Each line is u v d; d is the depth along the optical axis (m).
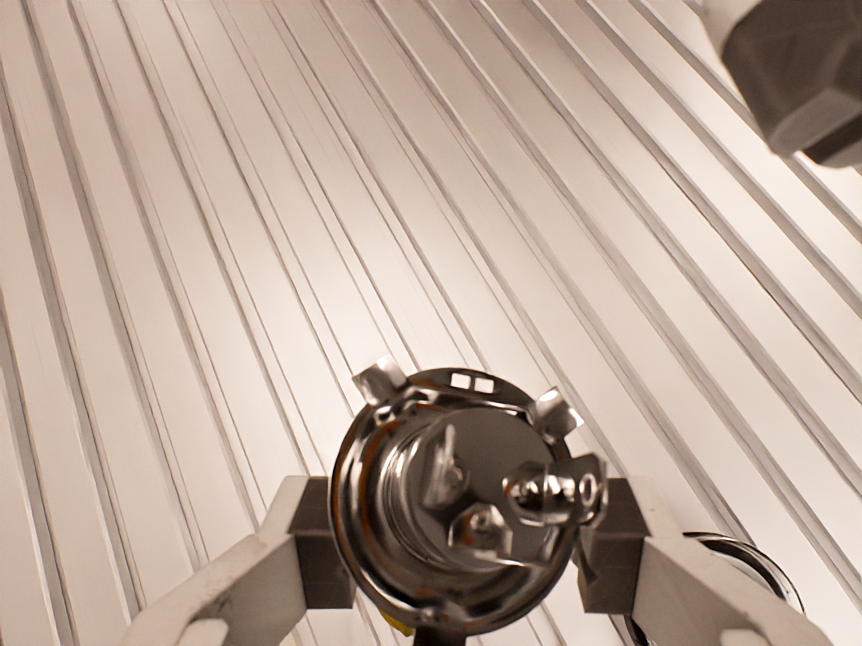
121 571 0.259
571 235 0.312
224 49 0.380
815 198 0.313
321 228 0.321
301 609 0.094
